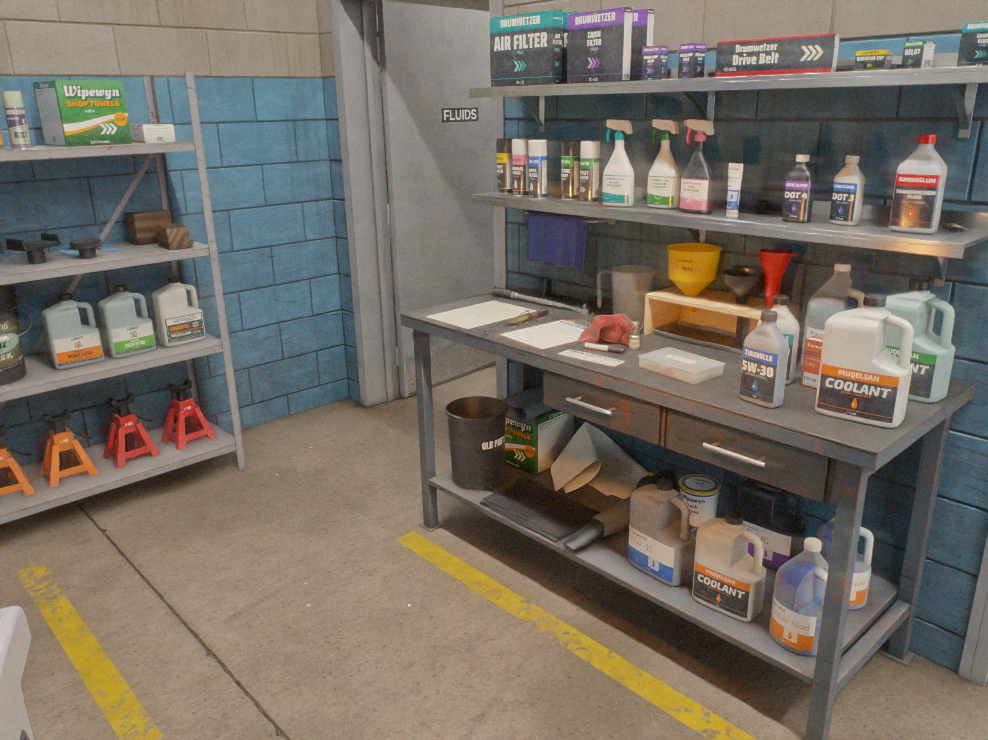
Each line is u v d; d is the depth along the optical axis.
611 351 2.374
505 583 2.760
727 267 2.535
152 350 3.385
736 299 2.373
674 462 2.885
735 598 2.170
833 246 2.266
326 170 4.126
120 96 3.071
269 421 4.234
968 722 2.107
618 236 2.838
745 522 2.437
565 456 2.998
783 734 2.080
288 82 3.876
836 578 1.846
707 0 2.374
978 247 1.993
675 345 2.435
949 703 2.174
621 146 2.480
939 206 1.890
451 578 2.795
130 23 3.340
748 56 2.125
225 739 2.101
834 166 2.211
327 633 2.517
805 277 2.350
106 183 3.417
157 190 3.569
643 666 2.341
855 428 1.798
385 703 2.216
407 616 2.592
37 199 3.252
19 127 2.839
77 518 3.262
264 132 3.851
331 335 4.378
